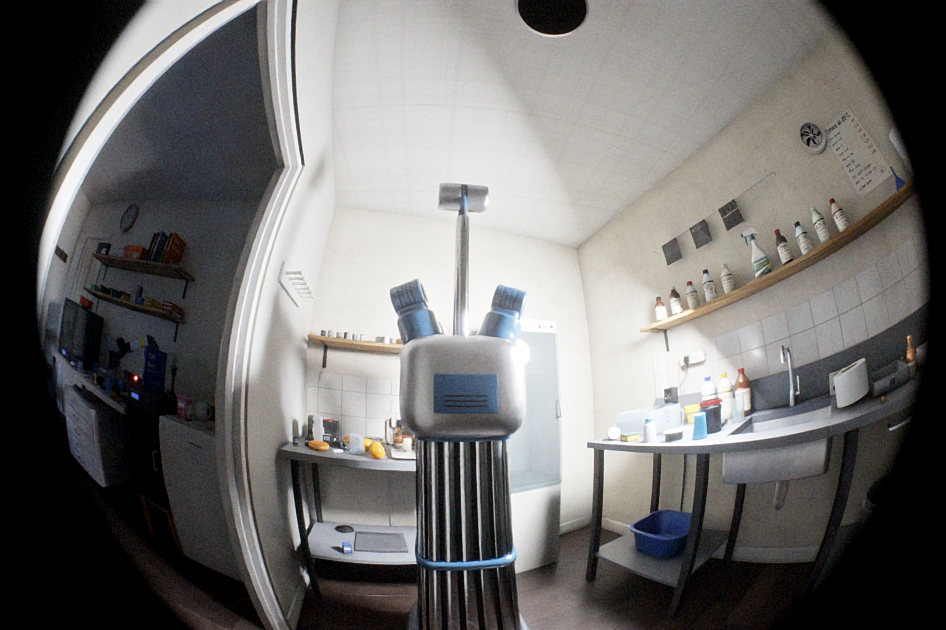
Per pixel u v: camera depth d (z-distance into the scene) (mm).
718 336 1188
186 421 722
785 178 759
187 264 1309
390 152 1500
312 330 1594
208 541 456
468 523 608
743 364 1005
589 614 628
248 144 1185
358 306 1756
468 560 554
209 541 460
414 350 742
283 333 1088
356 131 1315
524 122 1335
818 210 592
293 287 1148
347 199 1862
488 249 2248
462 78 1077
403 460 1108
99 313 685
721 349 1156
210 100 776
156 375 733
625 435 1107
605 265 2199
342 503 1278
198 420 834
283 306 1072
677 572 585
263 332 853
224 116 924
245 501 509
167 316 1026
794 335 737
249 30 535
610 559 894
